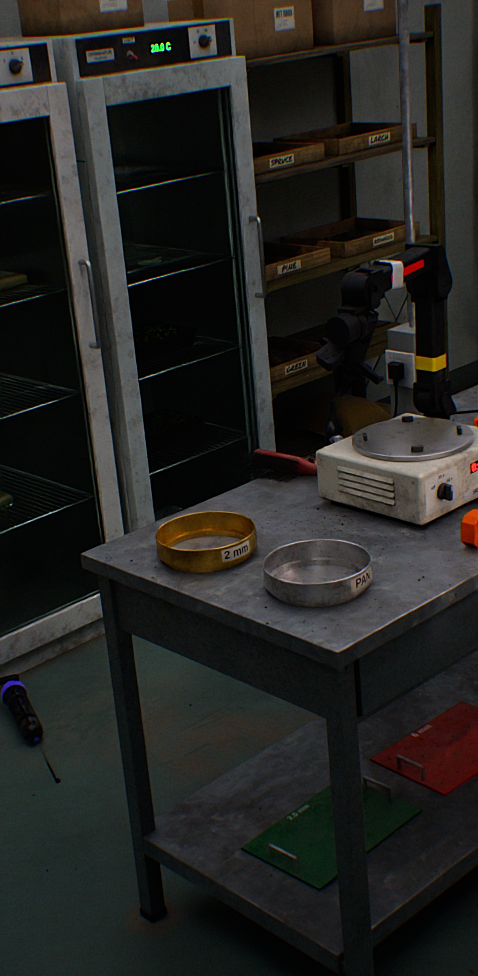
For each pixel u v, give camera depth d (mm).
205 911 3003
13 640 4035
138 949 2909
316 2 4805
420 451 2691
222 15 4450
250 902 2675
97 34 3878
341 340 2751
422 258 2884
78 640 4268
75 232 3891
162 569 2589
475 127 6081
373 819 2881
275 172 4650
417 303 2972
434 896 2700
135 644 4243
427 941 2852
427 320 2968
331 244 5049
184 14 4568
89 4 4066
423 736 3169
